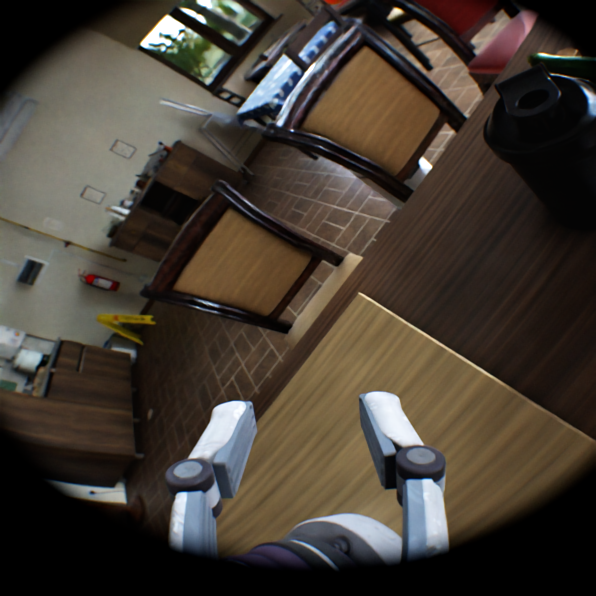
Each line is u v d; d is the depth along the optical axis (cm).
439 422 31.7
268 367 182.0
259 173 362.3
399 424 9.0
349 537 26.9
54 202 328.9
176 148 318.5
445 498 27.2
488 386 30.1
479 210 42.4
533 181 26.8
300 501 38.0
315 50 167.9
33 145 296.8
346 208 202.3
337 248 189.0
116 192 354.2
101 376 300.5
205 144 375.1
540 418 25.5
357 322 46.7
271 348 188.6
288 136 78.5
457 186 47.2
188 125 357.9
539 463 23.5
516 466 24.7
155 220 340.6
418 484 6.5
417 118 86.3
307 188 255.8
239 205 89.1
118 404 276.7
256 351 198.2
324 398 44.2
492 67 96.8
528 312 32.1
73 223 346.5
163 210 370.9
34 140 295.3
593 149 21.3
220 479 7.8
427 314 40.8
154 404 272.9
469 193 44.9
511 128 23.3
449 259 42.3
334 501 34.9
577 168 23.0
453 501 26.5
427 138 90.5
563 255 32.0
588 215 28.7
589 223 29.9
